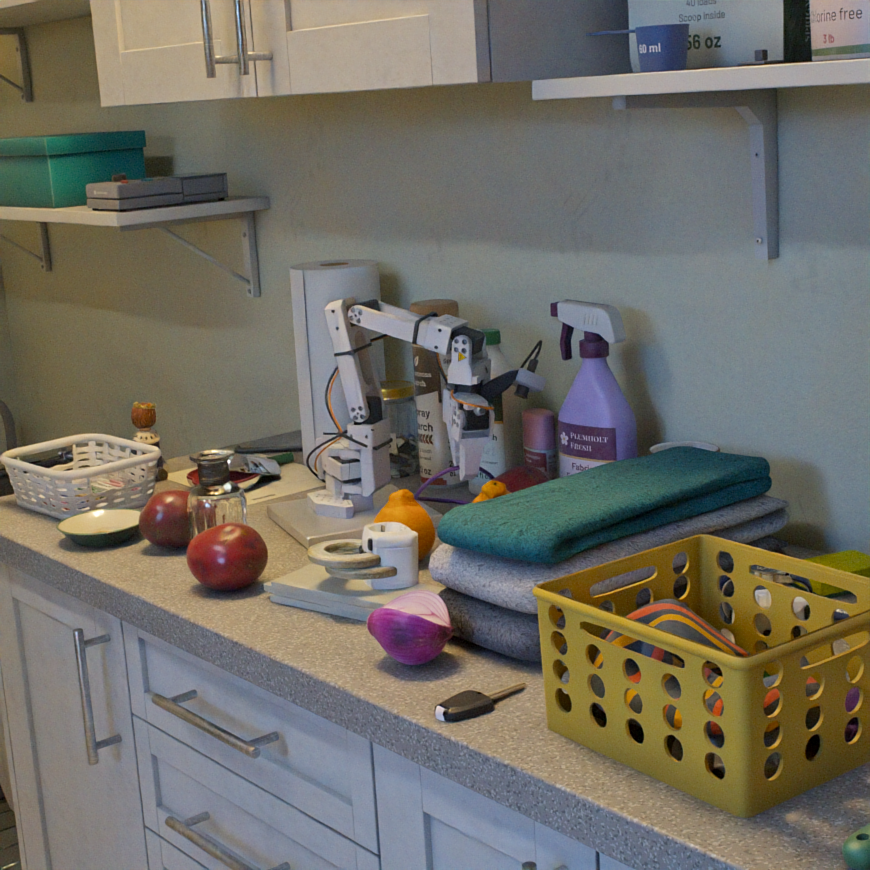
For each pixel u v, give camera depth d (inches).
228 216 93.84
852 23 50.50
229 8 70.79
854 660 47.04
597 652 48.04
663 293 69.40
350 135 85.74
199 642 60.42
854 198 60.47
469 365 67.57
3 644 81.68
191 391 105.55
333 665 54.84
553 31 60.39
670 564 50.87
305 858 60.81
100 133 95.71
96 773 75.82
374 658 55.26
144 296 108.34
